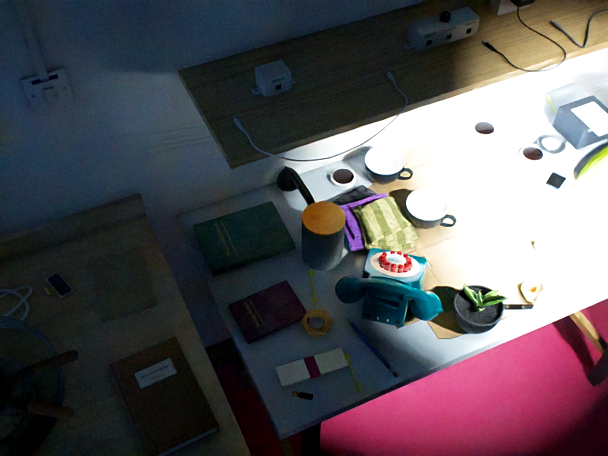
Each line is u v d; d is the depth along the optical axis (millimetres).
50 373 1470
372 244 1742
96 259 1649
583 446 2278
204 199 1849
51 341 1517
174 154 1692
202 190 1822
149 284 1605
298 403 1513
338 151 1939
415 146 1999
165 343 1484
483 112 2088
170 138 1651
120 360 1459
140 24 1405
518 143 2005
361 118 1424
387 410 2357
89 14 1345
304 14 1558
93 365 1481
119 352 1500
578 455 2260
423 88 1481
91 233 1702
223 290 1695
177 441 1351
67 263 1646
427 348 1595
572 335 2534
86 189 1654
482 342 1604
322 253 1674
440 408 2361
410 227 1805
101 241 1687
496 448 2275
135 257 1653
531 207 1852
